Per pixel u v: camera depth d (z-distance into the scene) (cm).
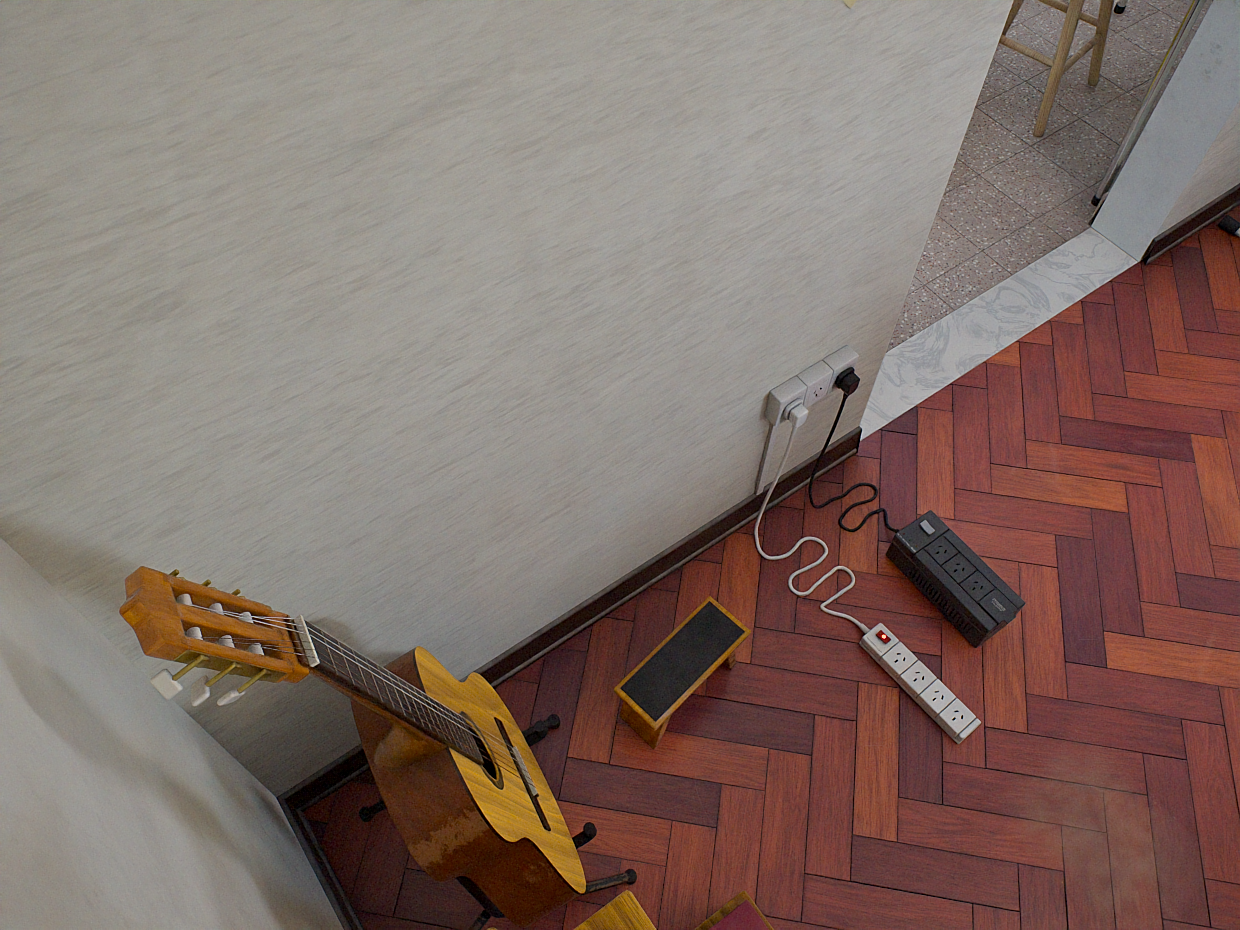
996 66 289.9
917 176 148.2
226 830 114.6
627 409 145.8
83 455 91.2
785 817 174.5
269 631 87.7
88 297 80.0
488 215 100.4
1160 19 302.7
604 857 170.8
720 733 182.6
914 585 199.0
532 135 96.3
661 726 174.3
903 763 179.7
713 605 180.0
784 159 124.5
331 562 127.9
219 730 141.1
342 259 93.1
